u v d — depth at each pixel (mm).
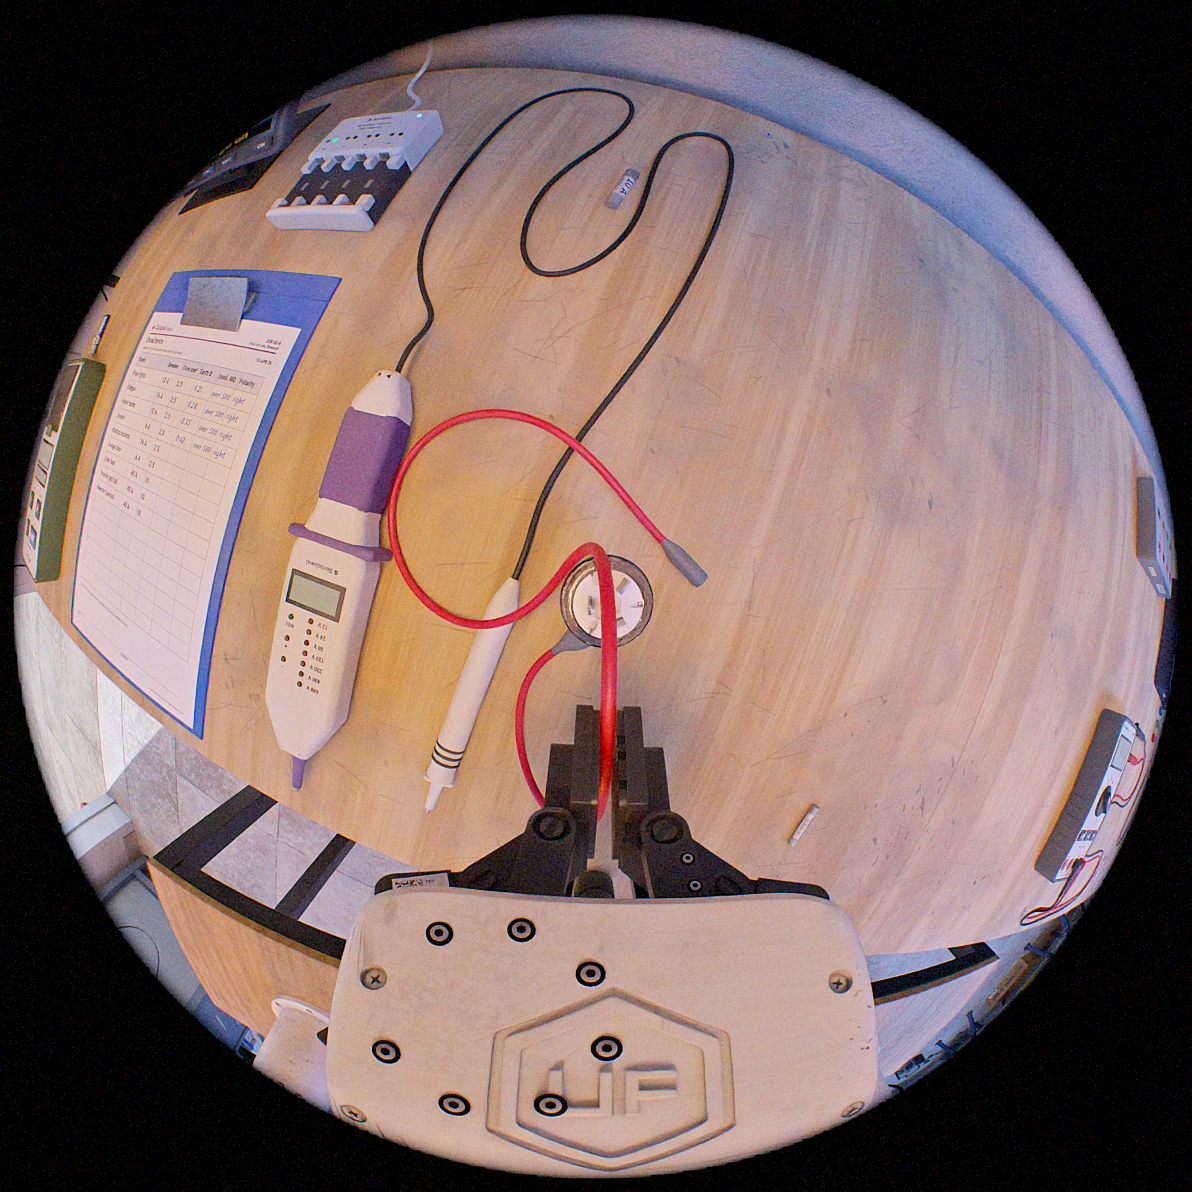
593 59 255
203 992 769
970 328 275
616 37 207
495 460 279
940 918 318
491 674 279
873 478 284
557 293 271
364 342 270
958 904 317
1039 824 314
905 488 285
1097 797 269
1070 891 335
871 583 289
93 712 1146
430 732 291
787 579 288
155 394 262
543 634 288
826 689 294
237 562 280
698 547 285
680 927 77
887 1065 393
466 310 271
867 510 286
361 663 287
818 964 68
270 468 275
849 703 295
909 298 273
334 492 248
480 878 103
